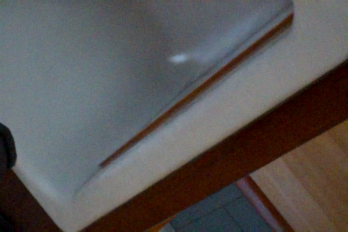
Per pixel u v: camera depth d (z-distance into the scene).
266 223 2.324
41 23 0.889
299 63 0.513
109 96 0.894
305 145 2.055
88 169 0.847
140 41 0.920
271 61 0.529
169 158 0.660
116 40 0.914
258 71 0.542
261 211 2.306
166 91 0.904
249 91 0.557
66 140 0.864
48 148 0.855
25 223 0.938
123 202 0.749
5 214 0.962
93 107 0.884
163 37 0.920
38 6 0.893
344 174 2.018
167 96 0.898
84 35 0.903
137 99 0.901
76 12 0.907
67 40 0.894
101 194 0.763
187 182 0.681
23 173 0.847
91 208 0.790
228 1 0.834
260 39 0.599
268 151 0.594
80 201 0.798
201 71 0.865
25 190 0.891
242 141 0.607
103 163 0.835
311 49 0.500
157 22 0.916
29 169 0.844
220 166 0.641
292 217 2.241
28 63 0.872
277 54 0.523
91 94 0.888
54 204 0.838
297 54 0.510
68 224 0.841
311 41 0.497
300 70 0.516
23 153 0.845
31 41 0.880
